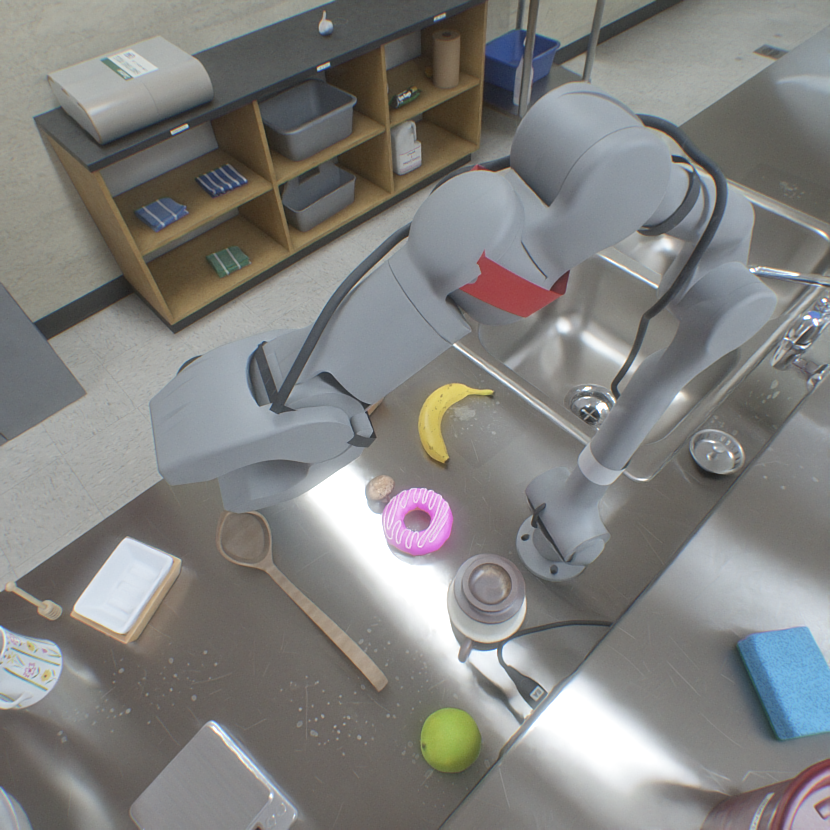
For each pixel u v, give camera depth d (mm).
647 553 824
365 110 2479
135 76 1755
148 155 2220
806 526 682
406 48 2753
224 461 346
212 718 719
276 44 2142
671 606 634
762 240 1314
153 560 802
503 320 350
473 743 647
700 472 895
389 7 2308
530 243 309
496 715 712
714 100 3344
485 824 527
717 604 633
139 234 2076
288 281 2546
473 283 314
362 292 338
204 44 2136
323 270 2579
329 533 857
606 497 876
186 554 845
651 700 581
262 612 794
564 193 292
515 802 536
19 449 2082
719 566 658
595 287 1241
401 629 775
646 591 645
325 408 354
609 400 1223
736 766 546
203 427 346
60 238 2193
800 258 1272
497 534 848
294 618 788
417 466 918
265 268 2447
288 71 2010
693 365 497
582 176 282
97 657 765
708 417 952
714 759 550
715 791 535
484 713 713
